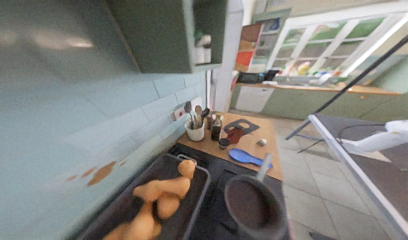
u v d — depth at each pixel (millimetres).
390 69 1415
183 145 620
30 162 182
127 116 312
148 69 287
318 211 850
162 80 387
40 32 151
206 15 313
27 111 163
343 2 1239
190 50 200
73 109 207
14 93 149
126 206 338
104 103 250
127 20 209
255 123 786
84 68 202
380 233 734
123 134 320
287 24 1534
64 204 246
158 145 500
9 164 164
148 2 171
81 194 271
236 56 1340
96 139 260
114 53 235
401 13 1139
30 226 209
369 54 1428
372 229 752
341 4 1233
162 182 322
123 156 346
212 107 2320
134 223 252
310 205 886
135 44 244
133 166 401
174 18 171
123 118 303
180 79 481
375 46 1382
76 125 219
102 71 227
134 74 290
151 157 483
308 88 1573
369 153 674
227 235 297
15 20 134
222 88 1717
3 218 176
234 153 537
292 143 1523
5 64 137
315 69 1853
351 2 1201
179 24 175
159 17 180
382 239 710
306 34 1622
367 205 871
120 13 204
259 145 587
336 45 1576
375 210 842
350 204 881
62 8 160
